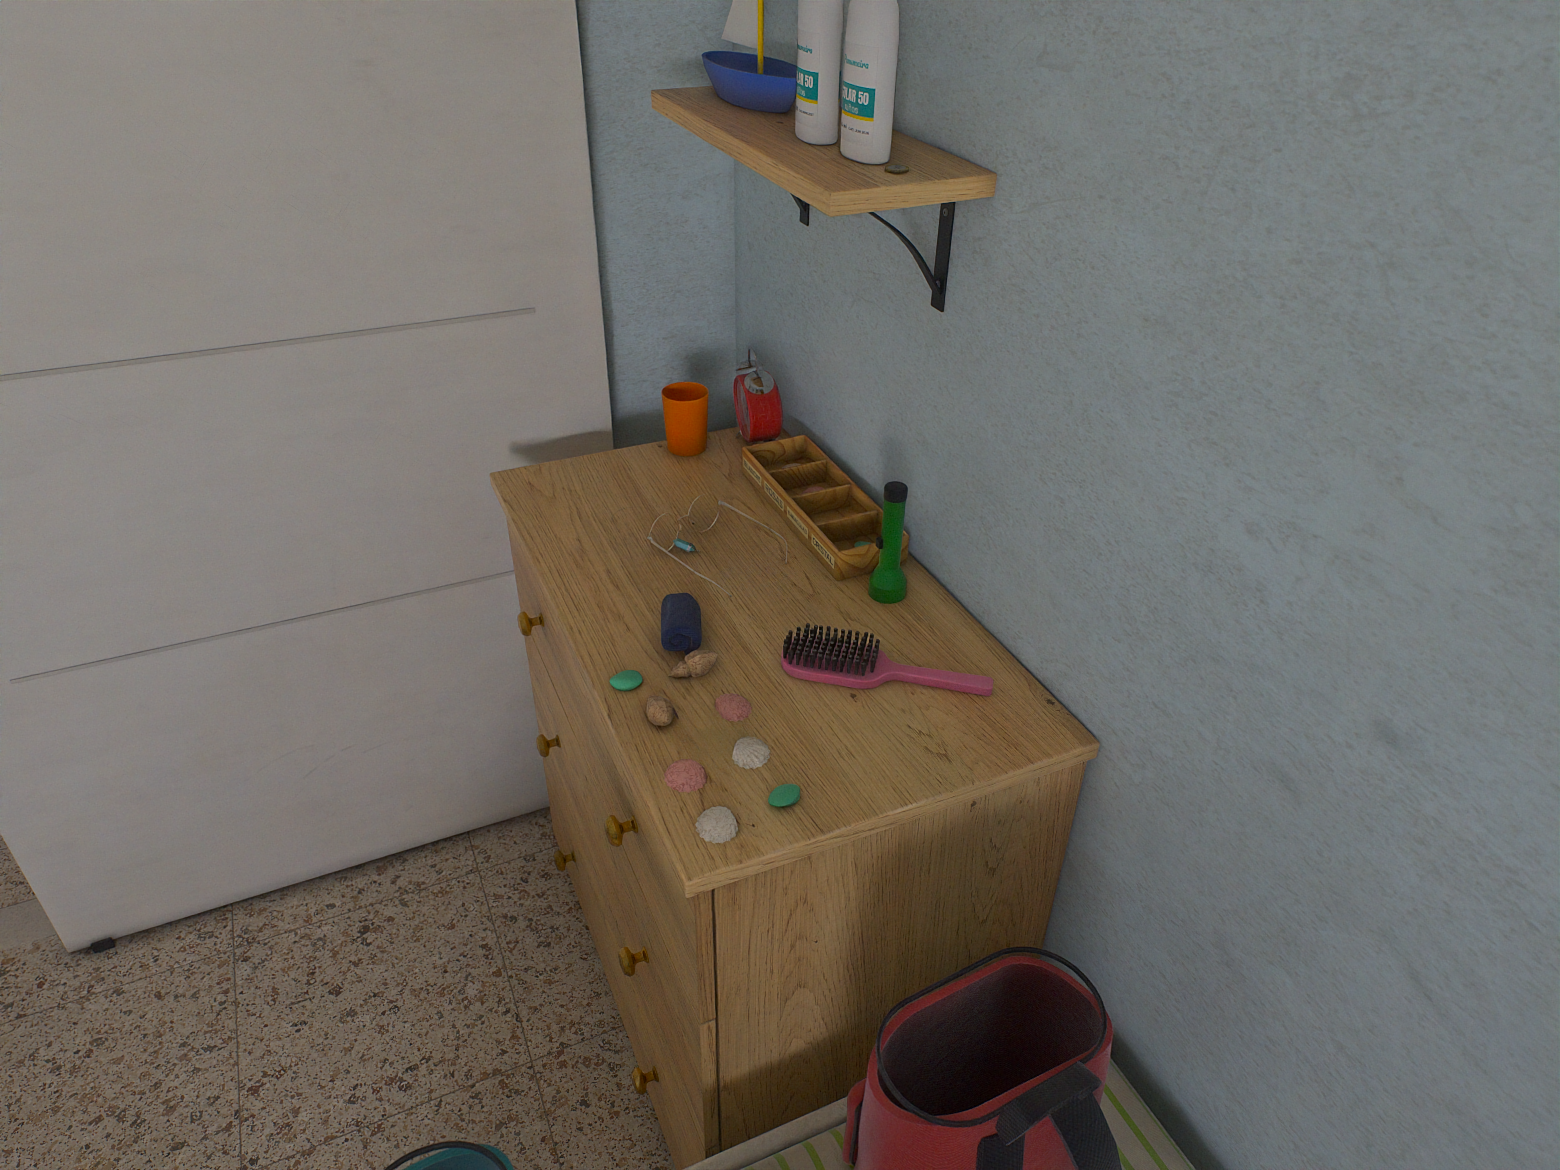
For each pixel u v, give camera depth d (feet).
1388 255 2.278
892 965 3.842
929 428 4.145
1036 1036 3.175
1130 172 2.890
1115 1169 2.811
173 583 5.063
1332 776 2.727
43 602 4.872
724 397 5.976
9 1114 5.226
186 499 4.883
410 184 4.573
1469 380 2.182
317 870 6.312
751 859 3.140
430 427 5.167
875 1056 2.726
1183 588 3.059
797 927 3.477
